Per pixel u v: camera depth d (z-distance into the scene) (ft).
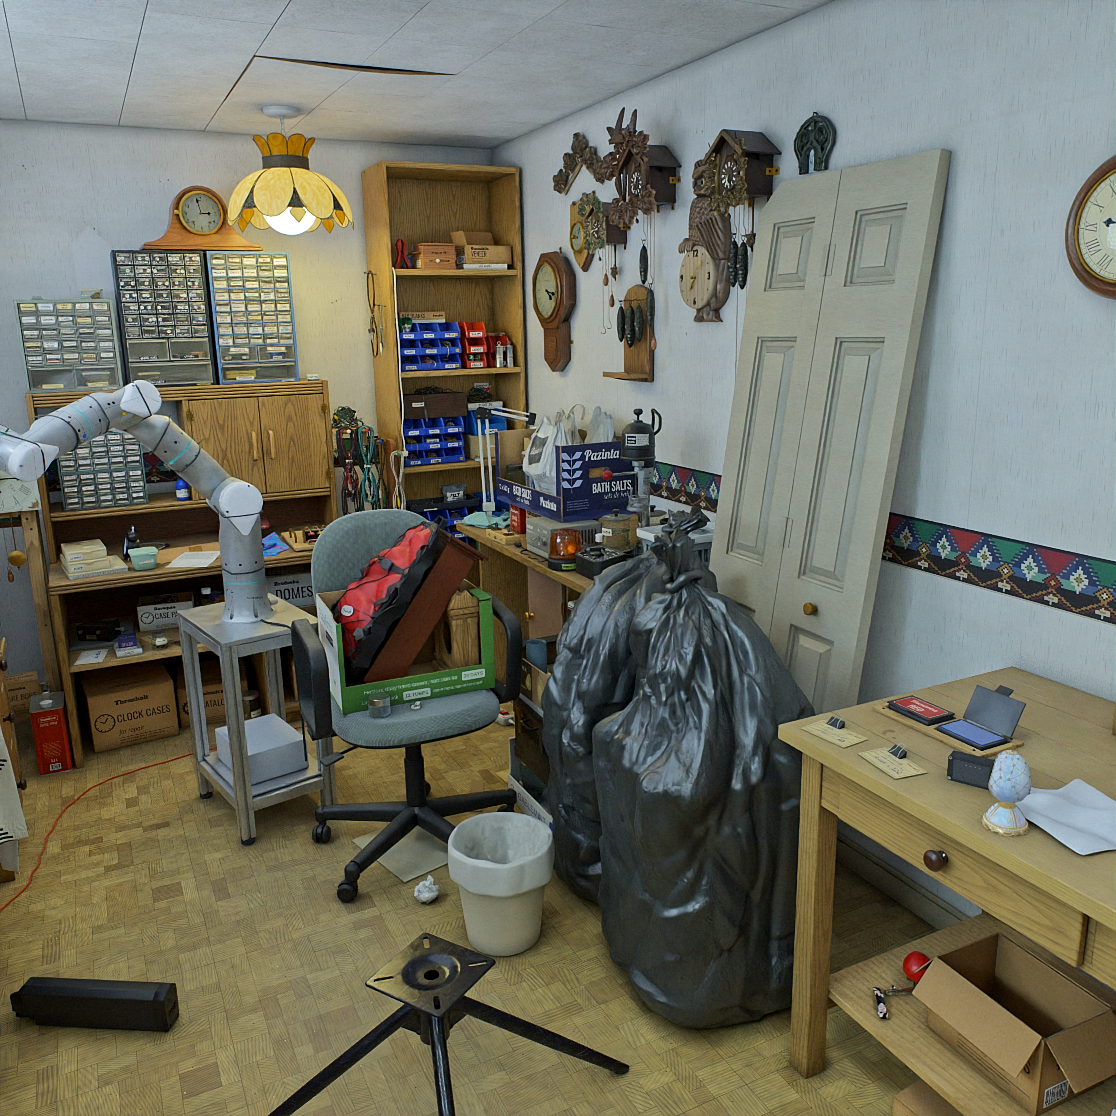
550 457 11.115
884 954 6.637
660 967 6.666
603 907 7.535
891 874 8.307
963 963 5.971
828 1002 6.379
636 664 7.728
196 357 11.880
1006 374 6.686
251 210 10.648
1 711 9.026
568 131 11.824
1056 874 4.338
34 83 9.682
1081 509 6.303
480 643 9.235
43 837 9.627
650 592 7.712
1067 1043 5.182
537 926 7.773
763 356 8.575
